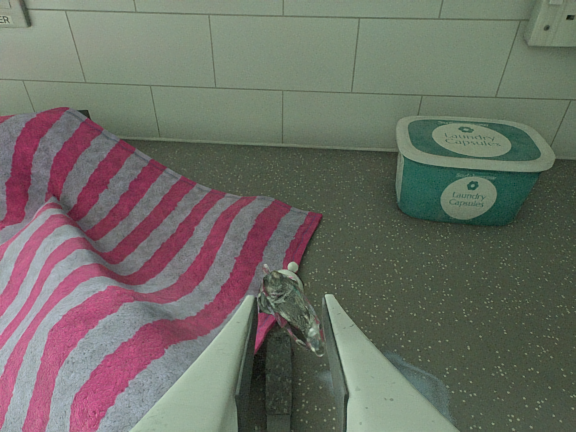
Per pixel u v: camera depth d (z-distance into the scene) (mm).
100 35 590
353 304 400
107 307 284
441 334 373
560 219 509
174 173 563
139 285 392
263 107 629
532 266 443
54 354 255
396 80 586
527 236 483
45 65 624
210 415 105
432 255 456
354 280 426
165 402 111
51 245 373
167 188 543
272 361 333
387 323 382
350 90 601
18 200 499
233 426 109
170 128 666
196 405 109
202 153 643
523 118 601
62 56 614
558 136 612
